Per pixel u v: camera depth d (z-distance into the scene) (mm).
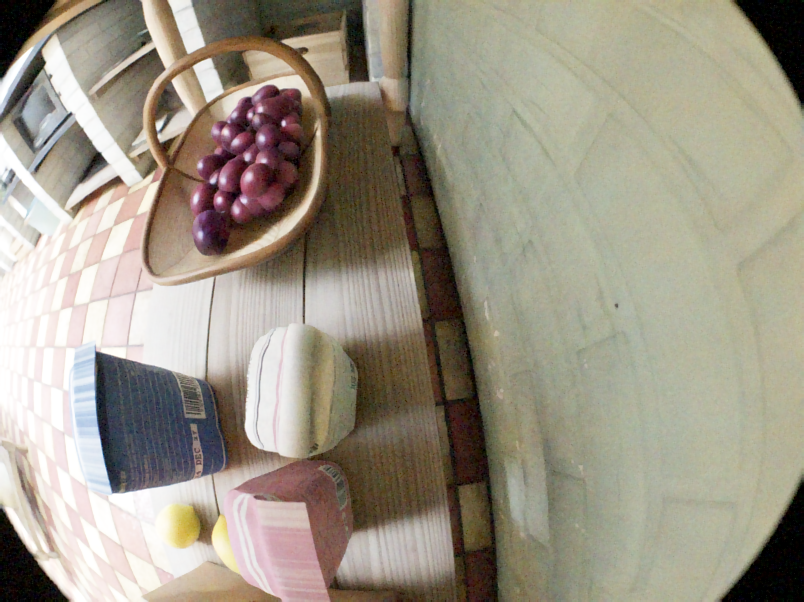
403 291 341
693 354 79
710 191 60
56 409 376
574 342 193
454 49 310
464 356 498
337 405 193
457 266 521
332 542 154
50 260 626
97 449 91
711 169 55
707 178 59
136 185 732
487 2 178
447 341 510
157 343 310
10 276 619
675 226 87
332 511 175
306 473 200
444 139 472
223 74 536
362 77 735
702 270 73
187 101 430
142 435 143
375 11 445
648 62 63
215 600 113
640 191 107
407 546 223
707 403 65
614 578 79
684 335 86
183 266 280
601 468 142
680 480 69
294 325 186
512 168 253
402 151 711
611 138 116
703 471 54
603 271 152
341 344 316
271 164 288
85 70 240
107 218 677
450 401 470
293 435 157
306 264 356
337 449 270
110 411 119
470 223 420
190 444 199
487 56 230
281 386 180
